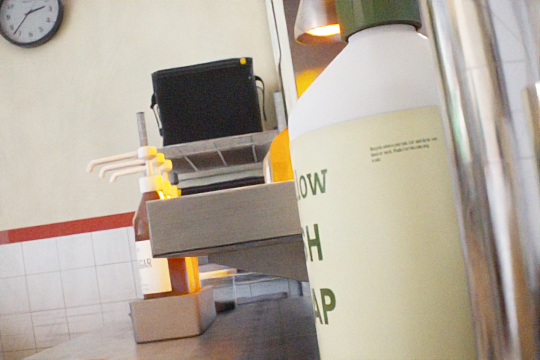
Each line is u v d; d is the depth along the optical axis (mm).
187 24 3275
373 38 308
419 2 2487
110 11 3286
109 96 3252
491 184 140
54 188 3221
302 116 302
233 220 403
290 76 2251
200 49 3264
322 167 292
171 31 3273
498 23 141
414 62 286
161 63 3261
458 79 144
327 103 291
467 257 147
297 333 1117
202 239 402
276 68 3211
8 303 3180
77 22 3284
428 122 276
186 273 1358
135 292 3178
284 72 2576
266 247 499
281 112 2451
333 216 289
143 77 3257
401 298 274
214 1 3282
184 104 2728
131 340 1378
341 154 286
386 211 277
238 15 3275
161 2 3286
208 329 1400
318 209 296
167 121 2717
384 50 297
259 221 403
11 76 3267
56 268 3191
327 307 296
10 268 3193
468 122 143
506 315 138
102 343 1388
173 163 2848
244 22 3272
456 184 148
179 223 403
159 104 2726
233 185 2691
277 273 497
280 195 404
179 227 403
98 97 3252
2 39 3283
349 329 286
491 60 141
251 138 2483
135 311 1302
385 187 277
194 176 3217
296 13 2043
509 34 141
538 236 138
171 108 2723
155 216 404
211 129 2712
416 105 278
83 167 3227
